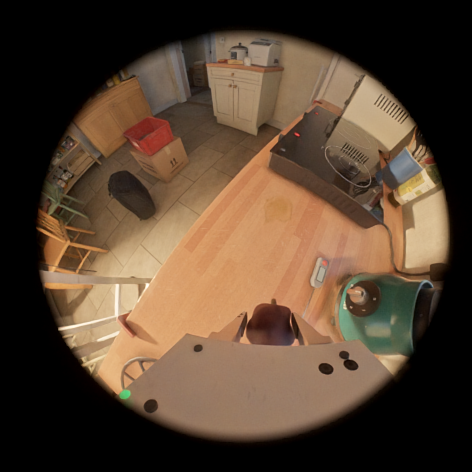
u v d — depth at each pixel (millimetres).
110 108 1024
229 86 1111
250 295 236
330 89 612
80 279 323
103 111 982
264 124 1849
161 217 1199
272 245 271
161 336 198
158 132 890
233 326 110
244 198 305
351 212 281
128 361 160
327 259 267
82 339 704
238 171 1432
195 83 2586
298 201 312
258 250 266
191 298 228
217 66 918
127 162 1457
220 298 232
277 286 244
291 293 240
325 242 280
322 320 223
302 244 275
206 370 51
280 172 323
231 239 270
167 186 1324
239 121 1548
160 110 1979
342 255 271
